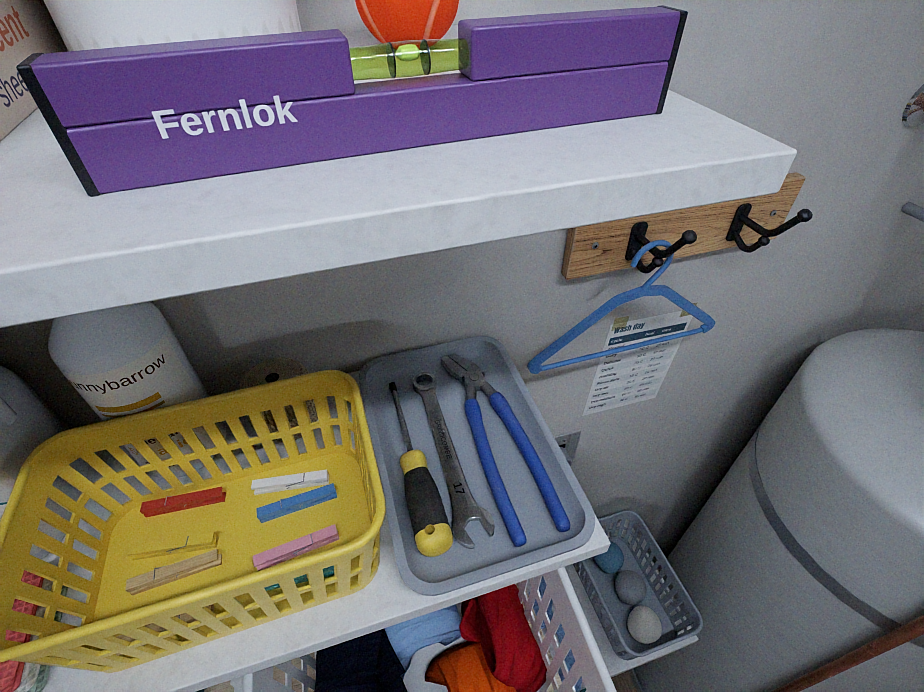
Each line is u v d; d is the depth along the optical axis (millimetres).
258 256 148
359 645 619
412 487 441
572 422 836
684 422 972
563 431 847
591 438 895
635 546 1139
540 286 596
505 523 434
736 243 605
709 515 1044
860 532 650
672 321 728
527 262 564
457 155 183
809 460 712
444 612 672
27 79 134
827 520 693
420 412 539
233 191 161
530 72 185
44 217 149
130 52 142
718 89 489
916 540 590
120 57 139
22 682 334
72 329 363
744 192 194
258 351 529
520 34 174
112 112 146
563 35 180
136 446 418
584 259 563
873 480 625
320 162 179
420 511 421
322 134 173
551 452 481
